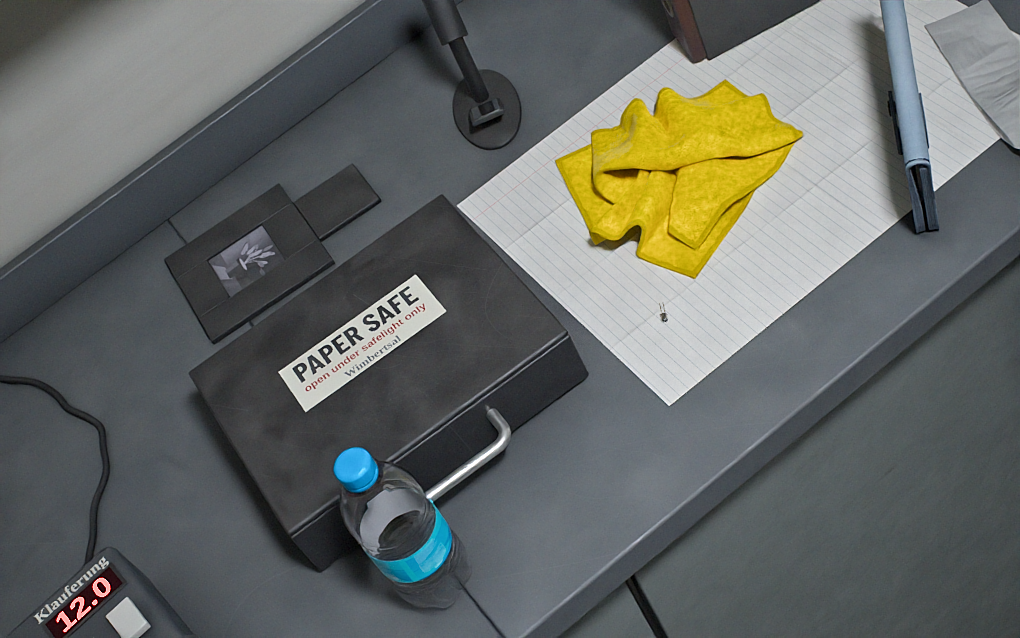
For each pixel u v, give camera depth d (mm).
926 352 1178
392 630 1075
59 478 1263
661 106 1255
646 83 1315
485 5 1447
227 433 1145
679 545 1132
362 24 1410
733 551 1184
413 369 1124
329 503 1077
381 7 1412
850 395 1149
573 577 1054
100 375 1319
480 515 1108
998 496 1408
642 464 1090
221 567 1156
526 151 1314
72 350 1349
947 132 1178
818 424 1147
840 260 1139
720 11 1270
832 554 1283
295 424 1129
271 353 1179
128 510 1219
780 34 1298
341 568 1120
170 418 1263
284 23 1381
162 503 1212
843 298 1119
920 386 1203
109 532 1212
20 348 1373
